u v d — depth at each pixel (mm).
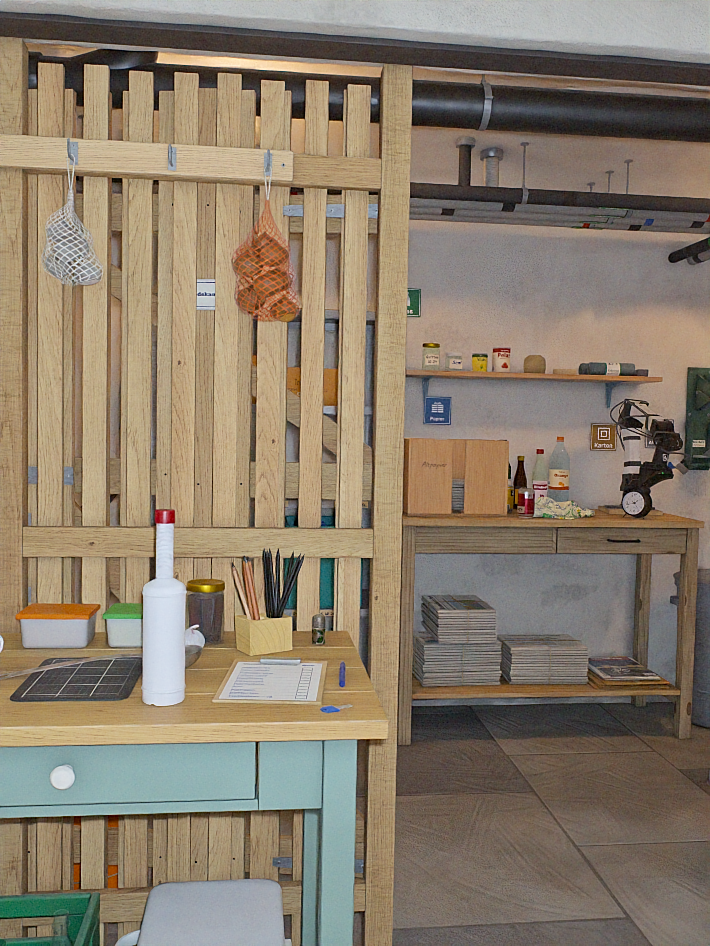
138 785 1271
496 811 2812
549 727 3620
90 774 1262
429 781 3040
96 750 1261
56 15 1605
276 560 1669
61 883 1824
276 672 1479
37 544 1747
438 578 3856
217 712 1280
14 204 1705
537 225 3483
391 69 1775
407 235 1798
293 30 1651
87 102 1737
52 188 1738
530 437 3865
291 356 3729
